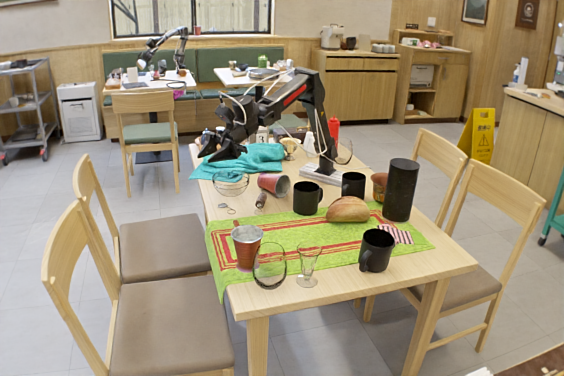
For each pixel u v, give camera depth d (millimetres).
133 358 1142
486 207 3003
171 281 1471
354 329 1865
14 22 3552
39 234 2482
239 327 1860
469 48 4823
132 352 1163
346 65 4349
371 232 1133
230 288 1031
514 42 4554
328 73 4332
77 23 3765
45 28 3683
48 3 3585
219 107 1094
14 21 3548
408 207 1314
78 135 3983
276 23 4365
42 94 3848
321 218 1355
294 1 4307
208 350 1188
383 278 1082
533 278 2205
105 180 3233
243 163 1683
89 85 3801
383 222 1342
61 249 1097
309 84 1320
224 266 1104
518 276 2226
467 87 4977
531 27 4506
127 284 1444
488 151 3608
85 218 1275
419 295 1451
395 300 2050
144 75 3568
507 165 3315
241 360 1686
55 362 1599
